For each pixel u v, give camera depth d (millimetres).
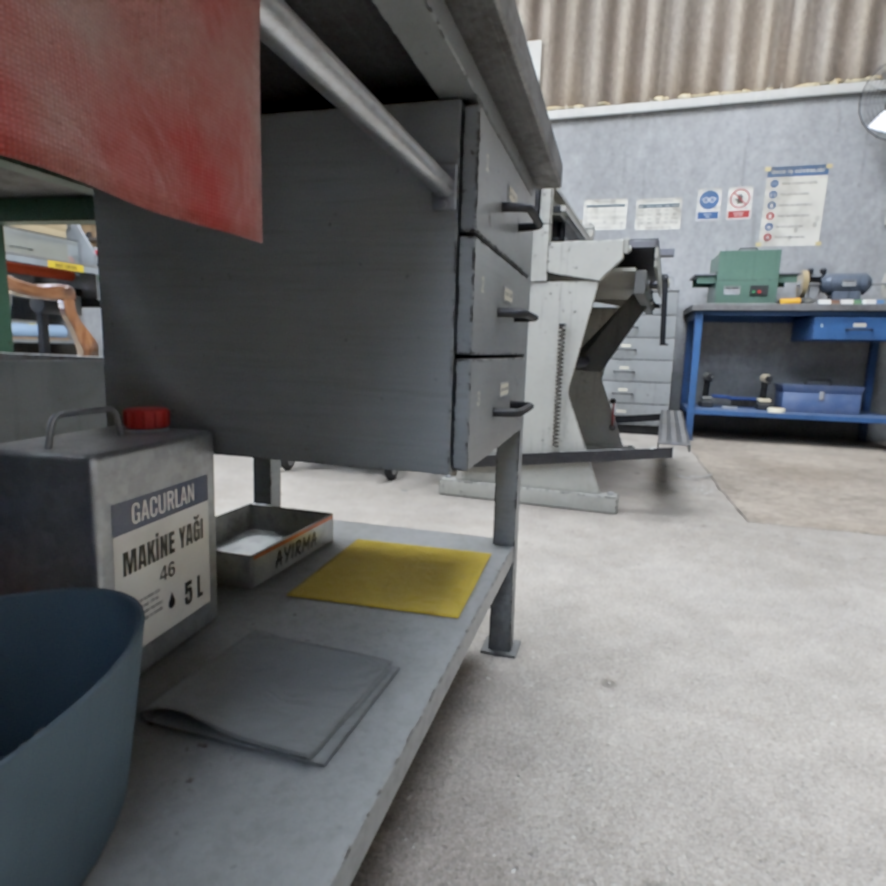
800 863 679
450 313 643
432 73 565
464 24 529
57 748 345
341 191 659
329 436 701
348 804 464
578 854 677
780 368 4253
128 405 771
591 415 3241
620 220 4407
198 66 246
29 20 176
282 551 921
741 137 4142
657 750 854
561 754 838
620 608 1317
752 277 3811
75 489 556
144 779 486
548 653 1112
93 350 2076
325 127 655
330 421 698
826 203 4059
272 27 306
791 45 4039
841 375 4161
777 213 4139
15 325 5256
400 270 652
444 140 622
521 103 691
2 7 169
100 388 1086
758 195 4157
